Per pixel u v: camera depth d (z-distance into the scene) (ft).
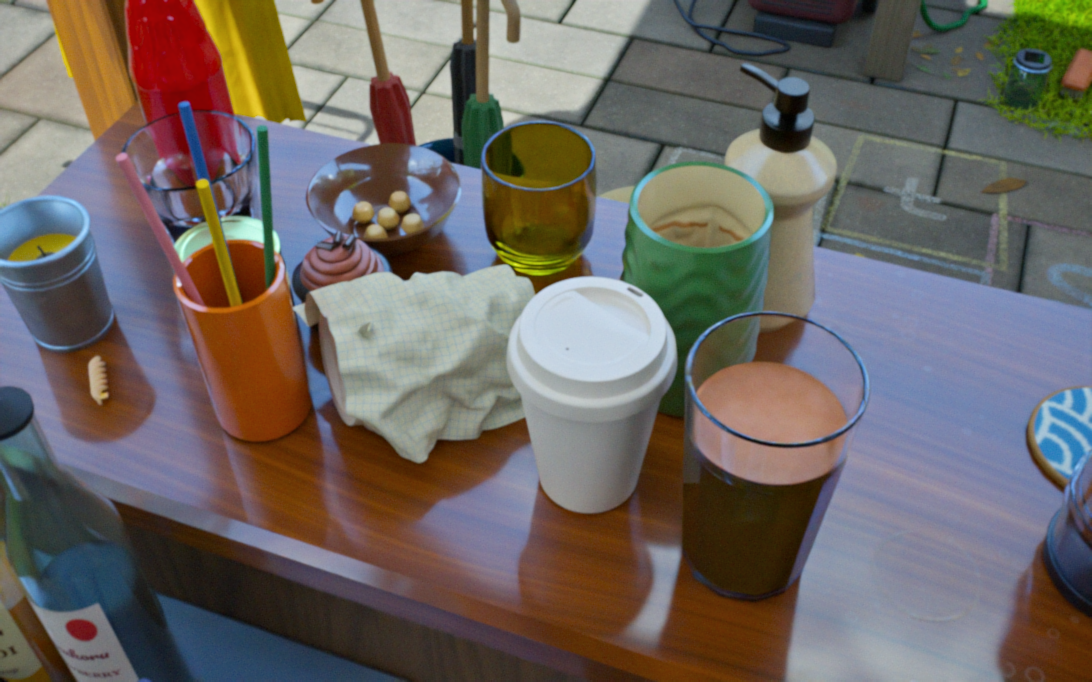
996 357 2.541
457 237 2.829
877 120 8.958
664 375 2.004
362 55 9.643
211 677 2.649
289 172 3.009
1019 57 8.833
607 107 9.108
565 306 2.070
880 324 2.613
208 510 2.282
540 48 9.695
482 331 2.288
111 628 2.199
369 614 2.509
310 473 2.342
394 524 2.255
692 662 2.049
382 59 5.495
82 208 2.476
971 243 7.977
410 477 2.333
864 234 8.052
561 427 2.037
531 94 9.241
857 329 2.603
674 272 2.141
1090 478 1.988
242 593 2.666
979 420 2.419
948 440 2.384
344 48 9.718
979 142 8.757
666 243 2.111
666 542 2.221
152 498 2.312
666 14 10.041
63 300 2.464
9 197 7.924
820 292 2.686
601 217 2.875
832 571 2.173
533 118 9.020
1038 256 7.882
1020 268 7.814
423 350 2.247
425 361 2.250
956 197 8.317
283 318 2.219
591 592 2.147
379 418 2.219
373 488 2.315
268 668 2.663
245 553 2.289
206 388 2.501
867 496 2.290
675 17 10.006
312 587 2.518
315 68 9.540
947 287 2.693
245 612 2.732
